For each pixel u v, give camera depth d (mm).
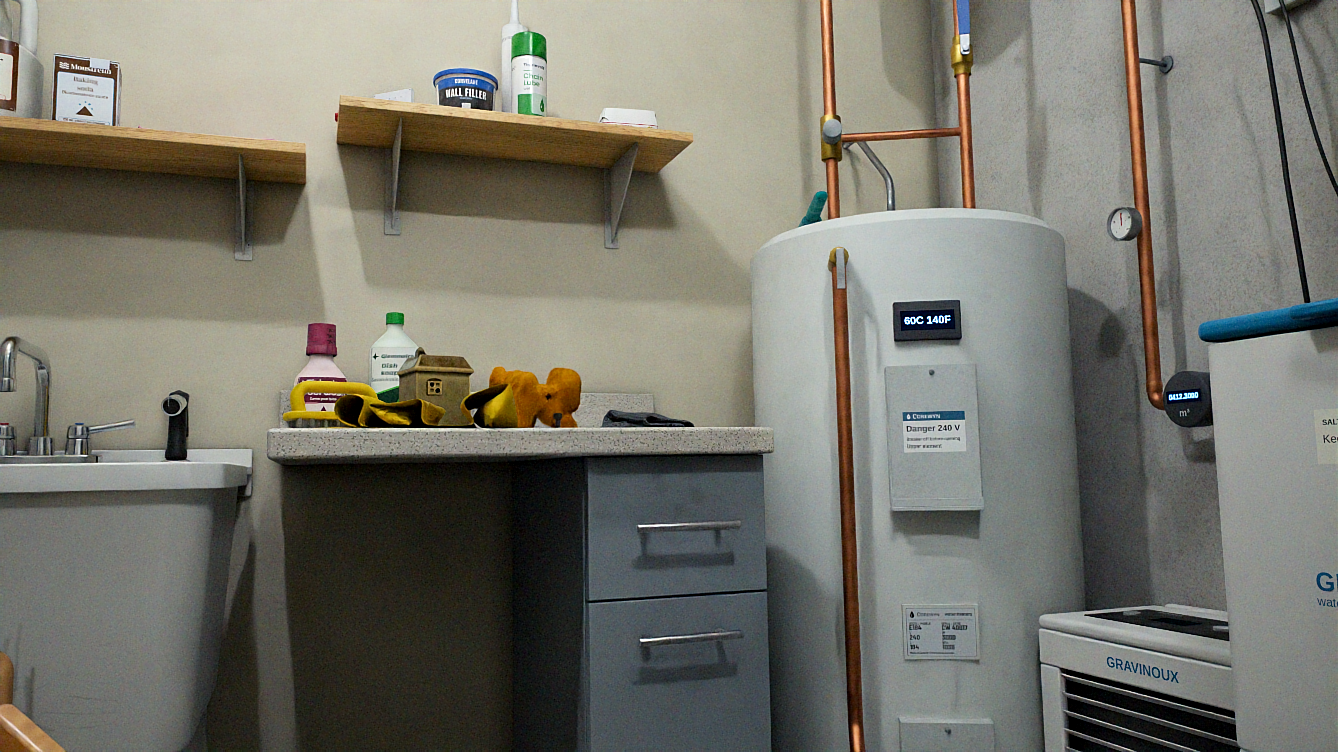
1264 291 1466
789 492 1601
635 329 1945
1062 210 1863
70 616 1075
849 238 1547
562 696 1447
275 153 1586
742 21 2099
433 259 1822
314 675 1681
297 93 1768
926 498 1444
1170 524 1618
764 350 1687
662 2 2038
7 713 529
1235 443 989
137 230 1657
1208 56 1565
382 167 1807
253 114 1739
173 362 1655
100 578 1086
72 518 1078
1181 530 1598
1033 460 1507
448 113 1656
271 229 1730
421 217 1822
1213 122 1554
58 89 1530
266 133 1743
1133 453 1693
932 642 1450
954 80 2185
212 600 1259
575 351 1898
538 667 1599
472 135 1752
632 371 1934
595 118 1961
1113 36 1751
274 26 1766
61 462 1514
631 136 1773
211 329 1680
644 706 1339
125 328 1636
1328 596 897
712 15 2075
